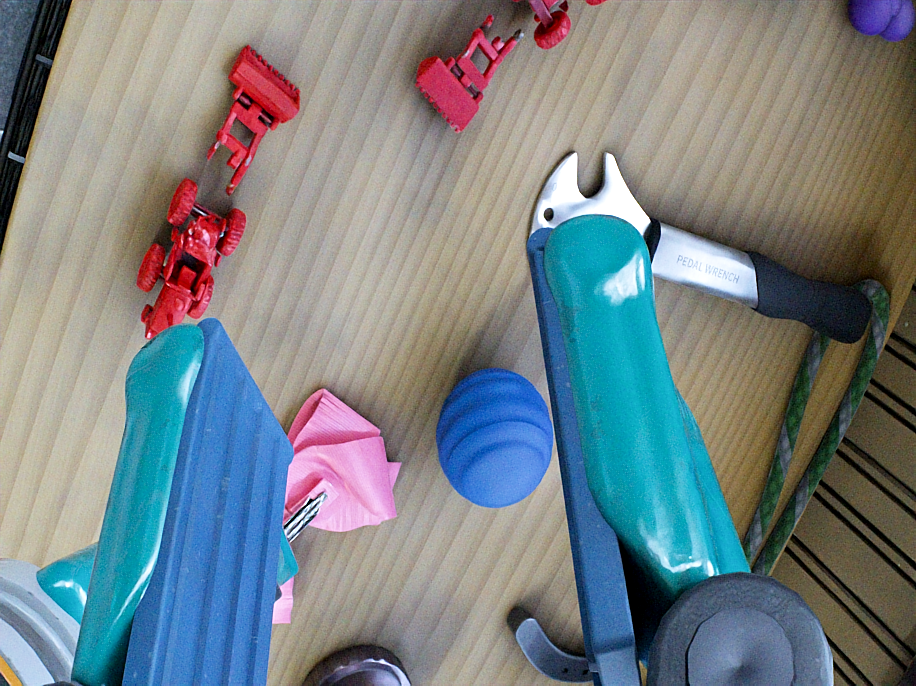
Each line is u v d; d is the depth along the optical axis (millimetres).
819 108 470
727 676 60
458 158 393
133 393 97
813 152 480
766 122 458
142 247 350
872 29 437
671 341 487
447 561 480
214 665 86
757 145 461
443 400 439
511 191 411
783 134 466
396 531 458
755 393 533
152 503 86
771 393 540
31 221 327
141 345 365
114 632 78
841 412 570
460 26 370
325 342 401
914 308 617
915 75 494
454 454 401
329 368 406
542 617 529
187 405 94
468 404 402
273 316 386
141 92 327
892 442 610
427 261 407
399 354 419
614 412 77
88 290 347
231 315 377
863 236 524
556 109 404
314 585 450
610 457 74
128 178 338
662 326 480
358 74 361
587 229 91
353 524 431
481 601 502
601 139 420
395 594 474
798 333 530
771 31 437
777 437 559
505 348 443
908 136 510
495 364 444
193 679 82
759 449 555
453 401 408
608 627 66
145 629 78
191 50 329
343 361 408
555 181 415
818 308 486
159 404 94
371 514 432
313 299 390
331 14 346
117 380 366
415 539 465
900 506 593
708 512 75
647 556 68
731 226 474
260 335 386
